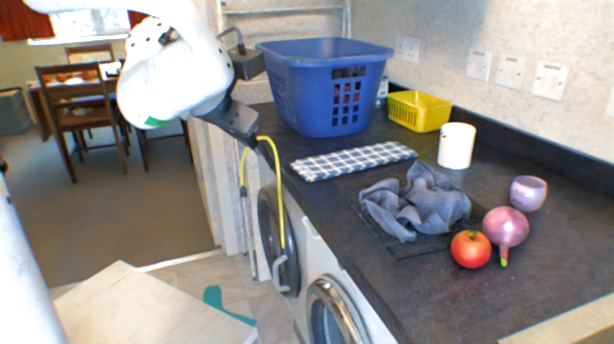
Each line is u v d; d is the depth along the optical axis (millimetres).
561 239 710
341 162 1030
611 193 829
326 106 1161
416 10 1364
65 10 355
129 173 3220
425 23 1332
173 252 2224
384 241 717
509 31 1021
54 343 411
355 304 936
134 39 486
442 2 1236
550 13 905
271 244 1684
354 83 1152
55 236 2408
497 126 1093
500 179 933
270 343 1630
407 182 926
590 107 858
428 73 1367
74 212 2670
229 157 1961
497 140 1103
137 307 585
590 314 545
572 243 698
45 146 3875
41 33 4216
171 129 4213
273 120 1407
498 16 1045
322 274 1115
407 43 1427
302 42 1506
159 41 465
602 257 659
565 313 549
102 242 2335
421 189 787
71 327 552
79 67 2765
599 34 811
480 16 1103
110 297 606
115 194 2891
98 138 4034
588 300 572
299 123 1231
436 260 669
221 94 569
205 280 2000
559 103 926
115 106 3335
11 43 4215
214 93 459
